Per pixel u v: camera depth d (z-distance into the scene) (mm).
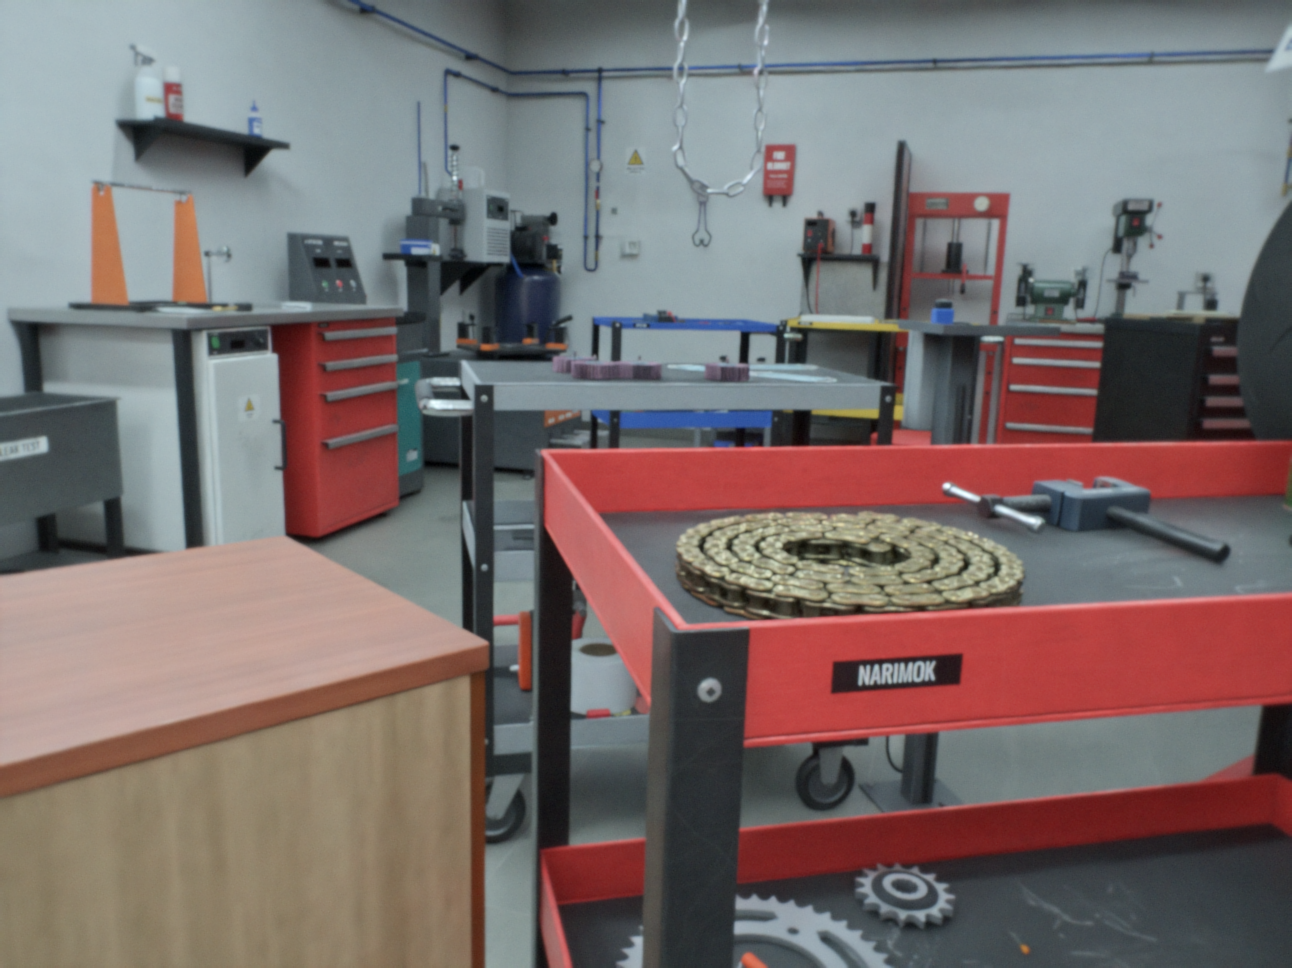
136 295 3756
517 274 6191
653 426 3593
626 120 6325
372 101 5097
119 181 3636
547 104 6452
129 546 3329
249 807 652
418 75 5489
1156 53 5370
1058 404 5351
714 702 412
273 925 677
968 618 436
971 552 647
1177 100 5446
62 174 3407
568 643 837
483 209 5706
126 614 787
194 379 3190
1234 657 474
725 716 414
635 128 6317
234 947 662
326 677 679
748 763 2254
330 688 672
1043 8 5551
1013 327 1805
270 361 3424
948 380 1909
